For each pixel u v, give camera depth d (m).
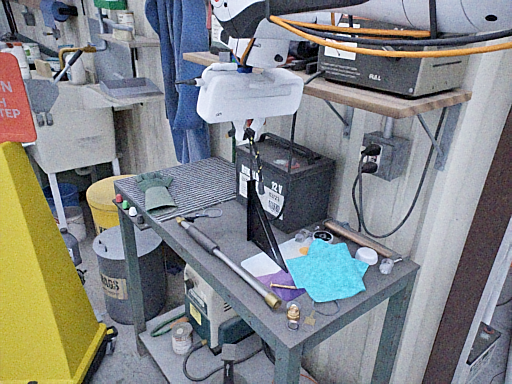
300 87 0.712
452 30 0.358
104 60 2.603
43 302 1.396
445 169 0.975
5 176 1.229
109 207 2.069
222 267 0.999
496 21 0.321
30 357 1.485
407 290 1.055
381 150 1.025
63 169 2.308
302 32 0.389
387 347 1.155
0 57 1.120
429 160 0.982
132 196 1.333
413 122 1.029
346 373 1.527
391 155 1.010
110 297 1.905
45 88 2.096
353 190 1.043
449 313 1.118
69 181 2.954
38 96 2.090
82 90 2.705
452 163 0.960
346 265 0.974
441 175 0.987
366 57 0.812
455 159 0.955
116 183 1.414
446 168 0.973
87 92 2.632
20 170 1.272
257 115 0.696
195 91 1.599
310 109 1.307
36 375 1.516
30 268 1.347
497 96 0.870
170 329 1.679
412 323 1.193
